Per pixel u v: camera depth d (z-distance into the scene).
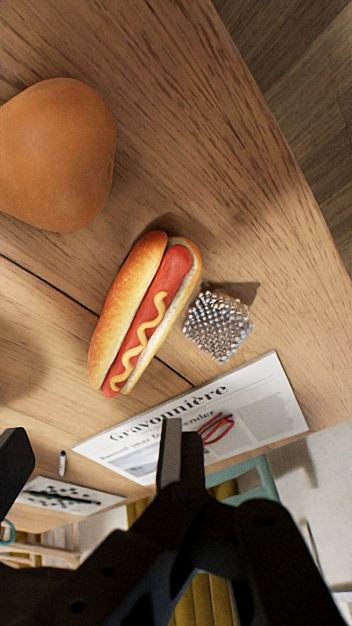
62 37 0.119
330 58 0.484
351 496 0.826
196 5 0.108
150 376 0.337
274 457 1.059
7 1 0.110
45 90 0.111
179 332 0.280
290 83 0.524
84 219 0.150
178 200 0.181
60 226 0.152
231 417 0.384
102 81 0.133
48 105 0.110
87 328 0.285
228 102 0.135
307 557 0.052
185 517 0.070
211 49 0.119
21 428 0.137
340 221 0.742
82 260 0.225
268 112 0.137
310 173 0.657
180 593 0.076
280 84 0.527
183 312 0.260
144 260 0.184
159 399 0.372
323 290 0.224
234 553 0.066
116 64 0.127
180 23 0.113
